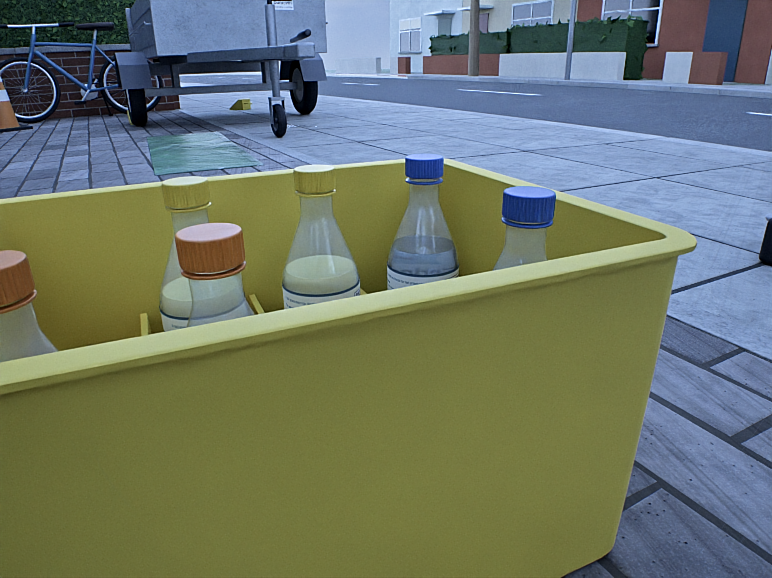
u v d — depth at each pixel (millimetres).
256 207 478
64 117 4195
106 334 463
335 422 232
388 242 546
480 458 280
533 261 416
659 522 407
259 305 481
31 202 403
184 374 196
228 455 216
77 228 424
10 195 1543
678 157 2006
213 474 216
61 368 171
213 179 456
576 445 311
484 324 248
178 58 3009
